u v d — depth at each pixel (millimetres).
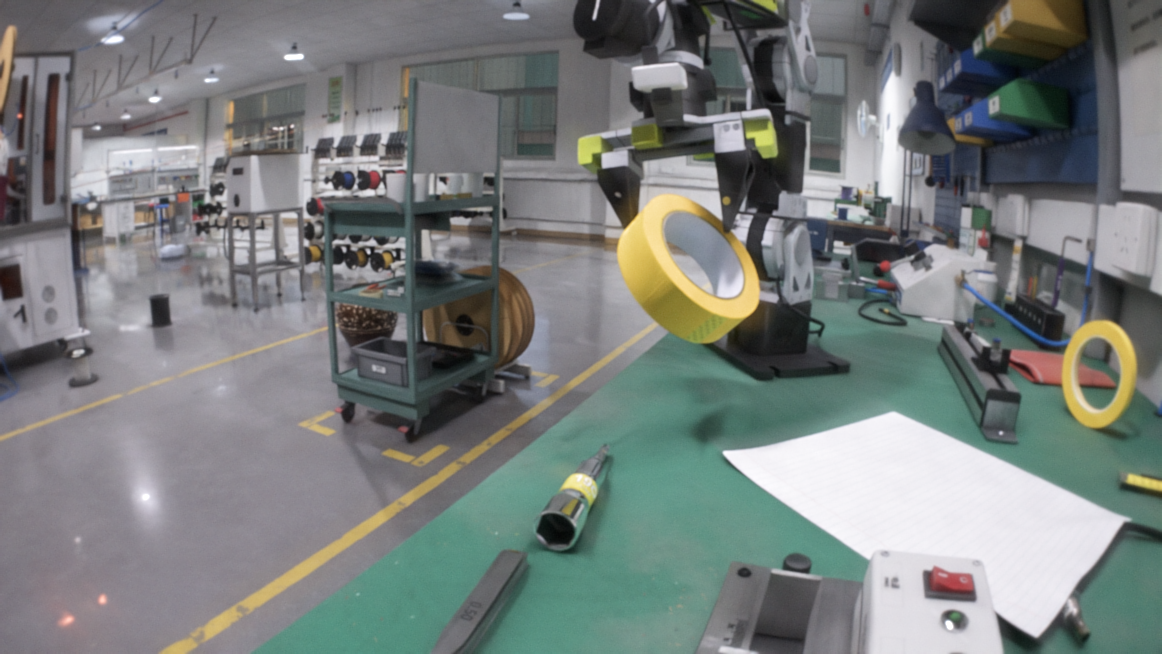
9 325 2453
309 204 6046
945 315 920
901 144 1355
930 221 2765
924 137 1289
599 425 503
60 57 2479
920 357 710
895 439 468
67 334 2924
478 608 259
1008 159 1262
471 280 2755
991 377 499
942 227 2320
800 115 621
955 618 183
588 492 358
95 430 2068
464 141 2352
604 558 322
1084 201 832
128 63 7236
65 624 980
